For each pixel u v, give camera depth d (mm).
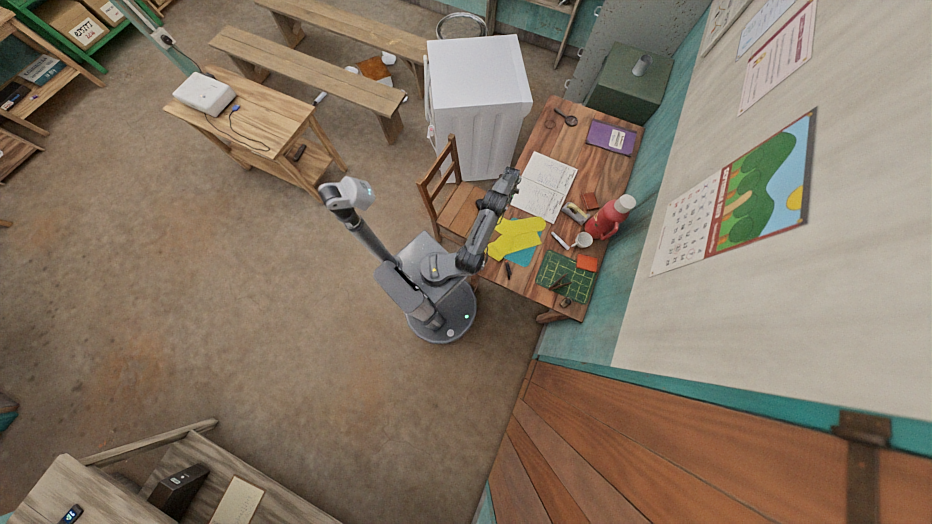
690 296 795
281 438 1937
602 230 1494
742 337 595
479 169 2433
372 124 2787
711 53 1371
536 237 1602
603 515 750
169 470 1691
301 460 1897
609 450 838
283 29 2908
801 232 571
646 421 748
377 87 2366
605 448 859
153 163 2624
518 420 1772
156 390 2024
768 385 509
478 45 1928
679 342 760
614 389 946
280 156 1888
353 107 2852
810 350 471
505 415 1992
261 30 3190
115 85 2917
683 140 1257
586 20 2742
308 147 2397
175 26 3199
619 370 967
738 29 1210
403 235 2417
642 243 1208
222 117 1908
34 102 2587
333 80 2388
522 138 2749
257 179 2579
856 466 366
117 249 2356
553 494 1031
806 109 690
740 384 557
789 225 600
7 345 2111
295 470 1879
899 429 348
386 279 948
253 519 1621
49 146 2674
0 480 1849
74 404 1991
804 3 869
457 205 2012
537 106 2876
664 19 1849
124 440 1925
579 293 1505
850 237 486
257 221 2447
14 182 2548
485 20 2901
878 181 482
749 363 558
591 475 867
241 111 1925
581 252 1581
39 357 2087
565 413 1206
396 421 1975
